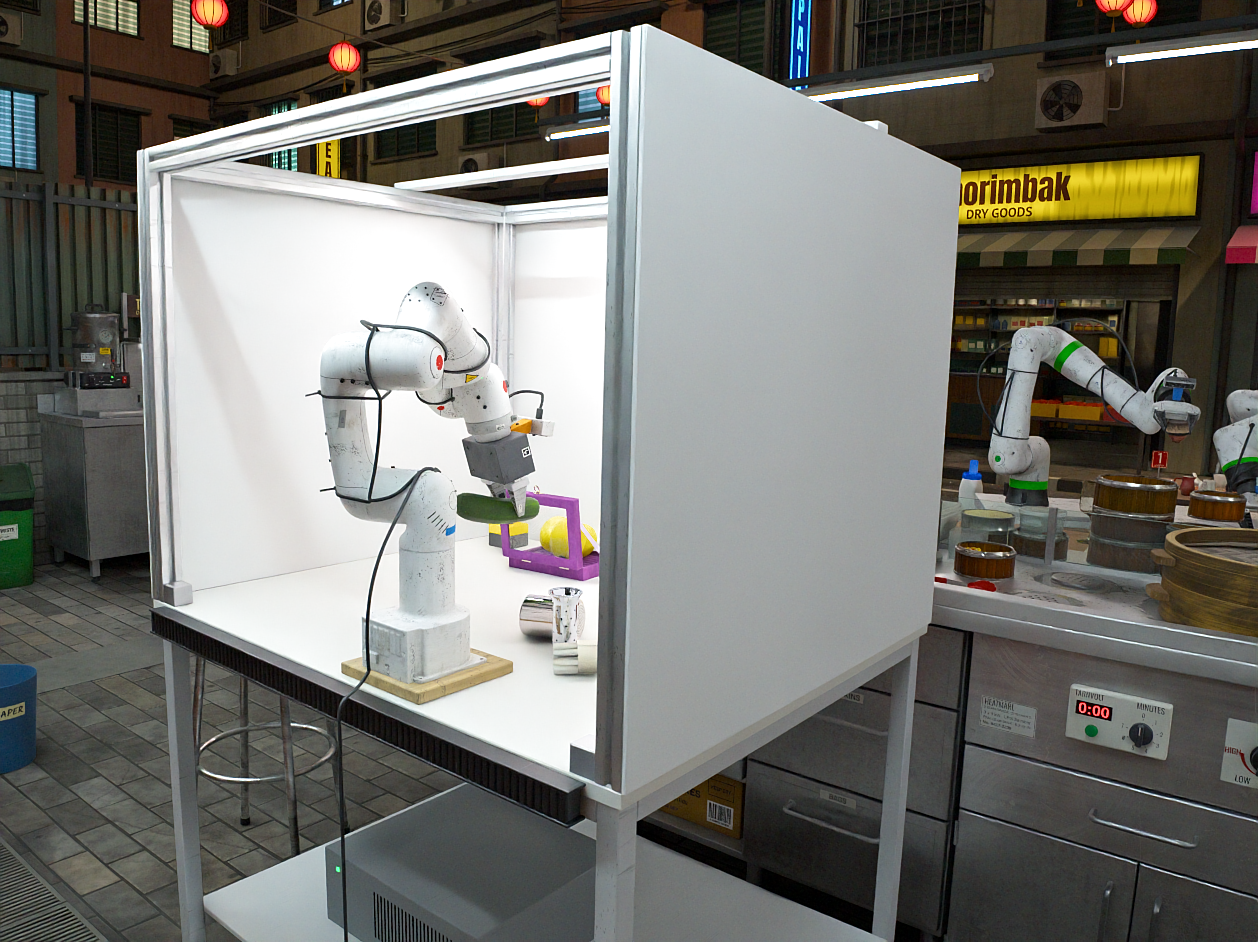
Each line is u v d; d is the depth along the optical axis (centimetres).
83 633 413.5
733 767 219.3
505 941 156.4
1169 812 161.8
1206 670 156.3
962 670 185.6
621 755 102.7
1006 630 176.7
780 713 130.4
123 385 519.4
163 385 166.7
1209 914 158.8
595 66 96.7
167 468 168.8
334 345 127.6
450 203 212.2
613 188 96.6
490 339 231.2
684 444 104.7
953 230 160.7
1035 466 337.3
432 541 132.4
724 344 108.8
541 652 149.8
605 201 205.4
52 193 517.6
